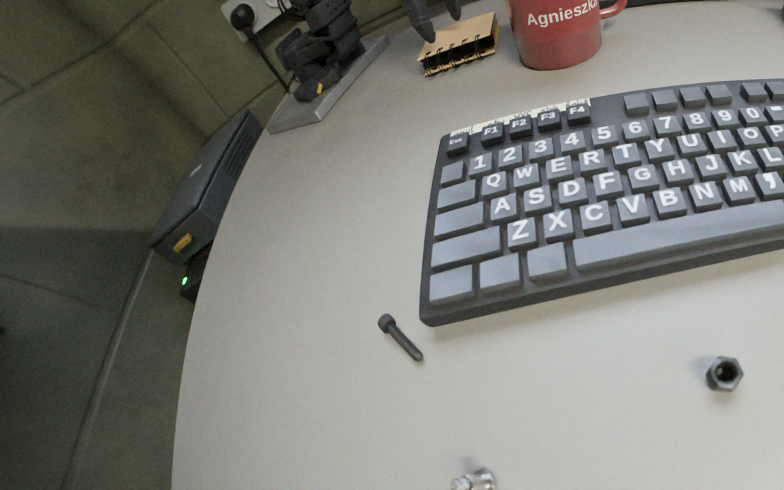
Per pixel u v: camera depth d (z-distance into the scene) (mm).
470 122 240
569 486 141
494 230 170
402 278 181
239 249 186
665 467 147
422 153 226
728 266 192
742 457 150
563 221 173
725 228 174
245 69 255
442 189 181
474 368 162
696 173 197
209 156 221
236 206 210
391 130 241
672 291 184
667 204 178
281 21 246
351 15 231
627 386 163
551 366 165
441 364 162
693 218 176
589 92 255
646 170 188
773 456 150
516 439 149
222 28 174
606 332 173
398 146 231
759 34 311
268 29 238
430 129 238
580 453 148
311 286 175
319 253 187
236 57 226
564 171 187
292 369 149
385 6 348
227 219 203
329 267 182
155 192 172
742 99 230
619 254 166
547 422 153
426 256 169
